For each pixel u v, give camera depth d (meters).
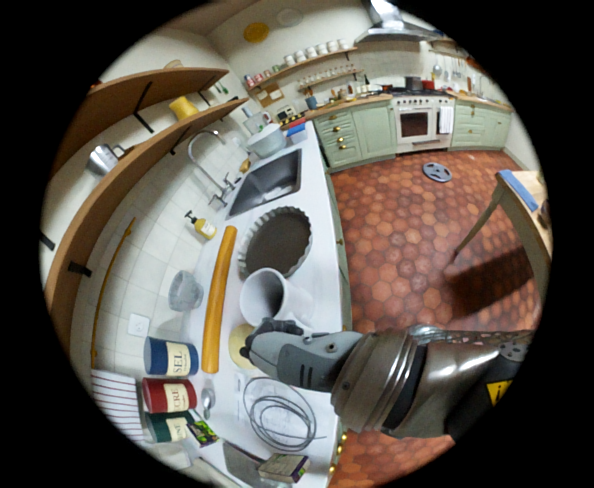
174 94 0.367
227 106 0.550
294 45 0.677
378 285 0.979
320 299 0.271
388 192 1.332
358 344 0.059
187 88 0.409
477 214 0.694
